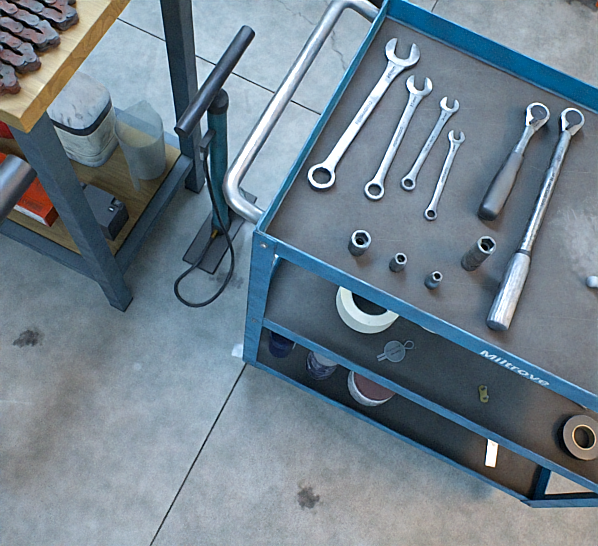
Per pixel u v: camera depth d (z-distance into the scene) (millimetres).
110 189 1515
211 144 1291
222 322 1625
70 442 1490
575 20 2091
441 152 905
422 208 871
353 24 1994
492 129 927
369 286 781
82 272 1454
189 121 1074
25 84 778
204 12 1953
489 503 1538
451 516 1519
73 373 1545
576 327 833
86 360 1559
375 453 1552
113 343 1579
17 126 787
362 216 857
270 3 1990
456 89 945
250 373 1588
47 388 1527
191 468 1503
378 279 828
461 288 836
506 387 1152
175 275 1656
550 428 1134
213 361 1589
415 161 895
